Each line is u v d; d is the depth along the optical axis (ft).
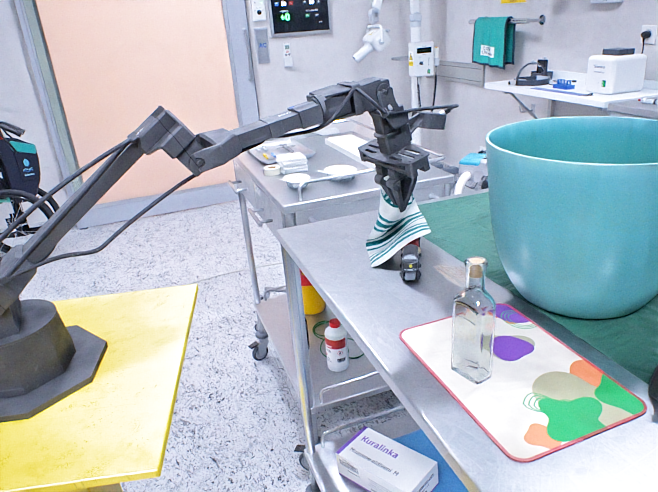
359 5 13.303
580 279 2.192
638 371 2.048
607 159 2.757
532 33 10.549
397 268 3.023
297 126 2.460
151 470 1.773
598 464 1.654
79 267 10.633
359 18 13.428
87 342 2.479
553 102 10.356
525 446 1.736
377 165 2.899
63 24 11.022
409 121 2.823
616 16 8.642
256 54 12.852
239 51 12.454
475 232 3.419
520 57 11.032
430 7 13.797
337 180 4.698
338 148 5.689
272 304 6.937
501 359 2.174
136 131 2.226
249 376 7.008
